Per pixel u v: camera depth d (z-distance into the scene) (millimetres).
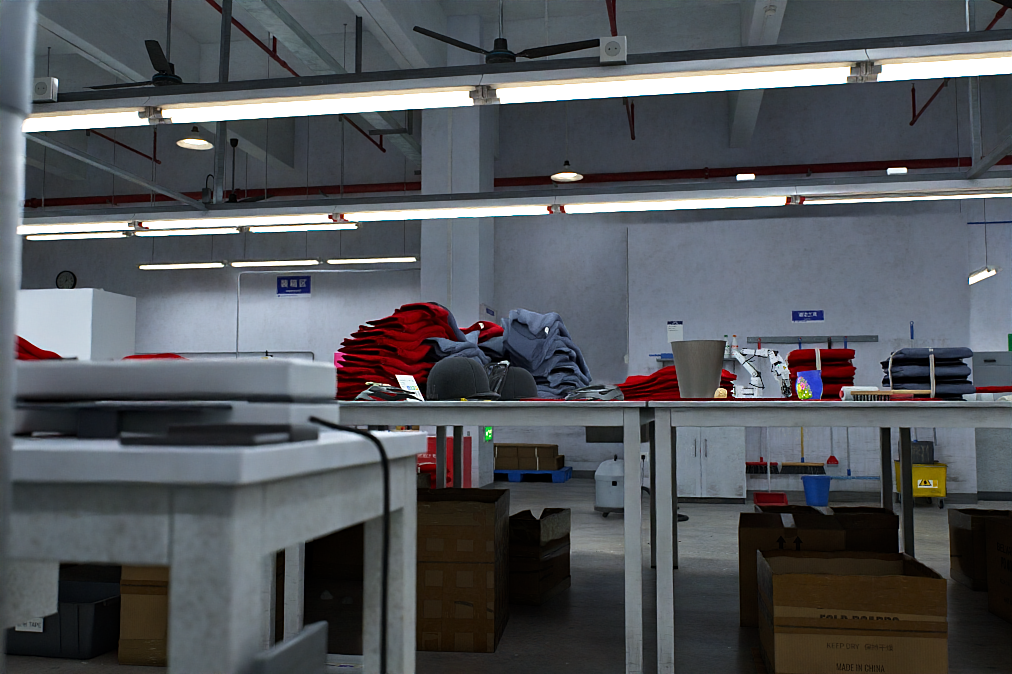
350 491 920
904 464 4983
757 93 9720
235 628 681
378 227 12547
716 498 8678
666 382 4864
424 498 4022
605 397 3024
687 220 11803
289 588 3120
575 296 11992
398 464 1077
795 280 9086
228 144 13041
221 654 675
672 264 9314
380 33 8115
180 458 682
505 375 3765
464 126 9502
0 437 561
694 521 7332
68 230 5644
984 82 11275
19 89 577
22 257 13505
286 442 761
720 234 9250
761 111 11735
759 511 4831
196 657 679
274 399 914
